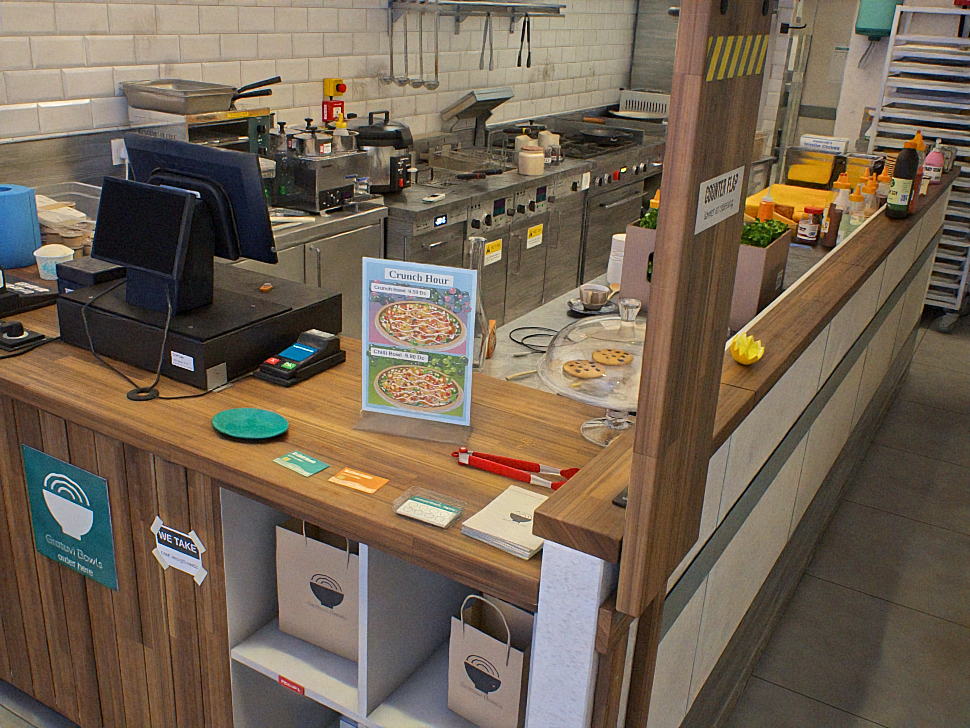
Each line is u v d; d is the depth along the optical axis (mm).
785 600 2857
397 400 1760
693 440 1298
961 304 5628
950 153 4201
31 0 2925
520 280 4666
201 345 1845
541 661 1370
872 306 3038
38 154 3046
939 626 2876
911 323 4383
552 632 1343
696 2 989
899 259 3376
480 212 4150
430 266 1652
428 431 1763
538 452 1707
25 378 1890
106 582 1960
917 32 5576
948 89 5160
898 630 2847
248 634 1853
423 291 1671
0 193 2497
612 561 1256
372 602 1591
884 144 5404
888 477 3779
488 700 1622
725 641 2180
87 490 1896
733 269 1281
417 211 3702
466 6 4842
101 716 2144
